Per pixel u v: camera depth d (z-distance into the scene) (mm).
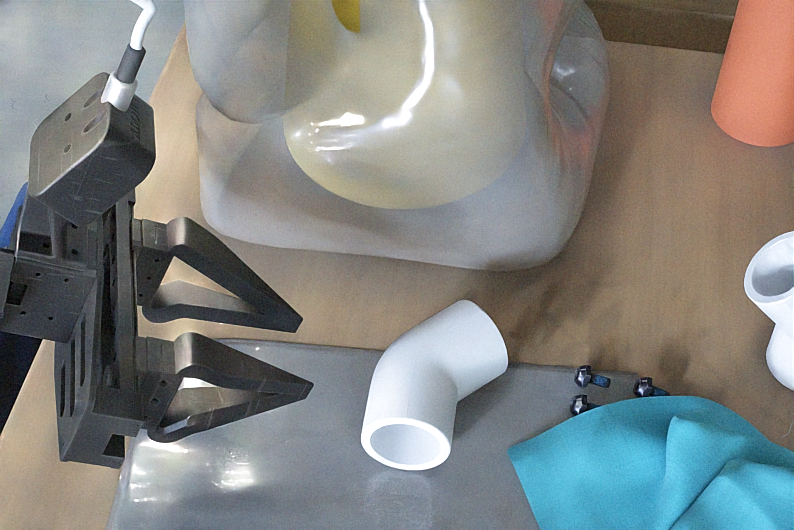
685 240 751
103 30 2225
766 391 679
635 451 639
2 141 2039
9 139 2042
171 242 599
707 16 936
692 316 713
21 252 527
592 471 634
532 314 713
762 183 782
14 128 2059
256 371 574
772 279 661
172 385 549
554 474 636
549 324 709
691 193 776
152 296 616
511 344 699
